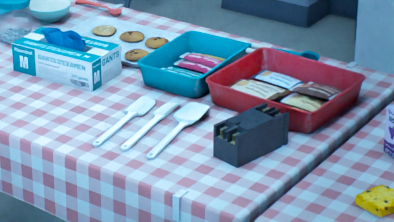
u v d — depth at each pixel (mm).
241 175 2120
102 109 2417
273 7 4832
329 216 1967
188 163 2174
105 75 2536
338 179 2090
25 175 2329
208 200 2038
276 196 2078
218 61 2576
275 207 2005
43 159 2272
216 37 2631
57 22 2921
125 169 2161
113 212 2187
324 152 2216
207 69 2553
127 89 2510
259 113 2199
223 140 2157
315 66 2471
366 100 2407
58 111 2416
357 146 2210
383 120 2313
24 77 2594
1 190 2400
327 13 4886
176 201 2055
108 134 2288
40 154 2274
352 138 2244
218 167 2154
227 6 4996
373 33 4145
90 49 2568
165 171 2147
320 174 2111
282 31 4728
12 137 2318
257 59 2546
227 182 2097
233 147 2138
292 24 4792
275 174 2118
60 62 2530
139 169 2159
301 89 2384
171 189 2081
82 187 2221
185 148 2233
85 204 2232
